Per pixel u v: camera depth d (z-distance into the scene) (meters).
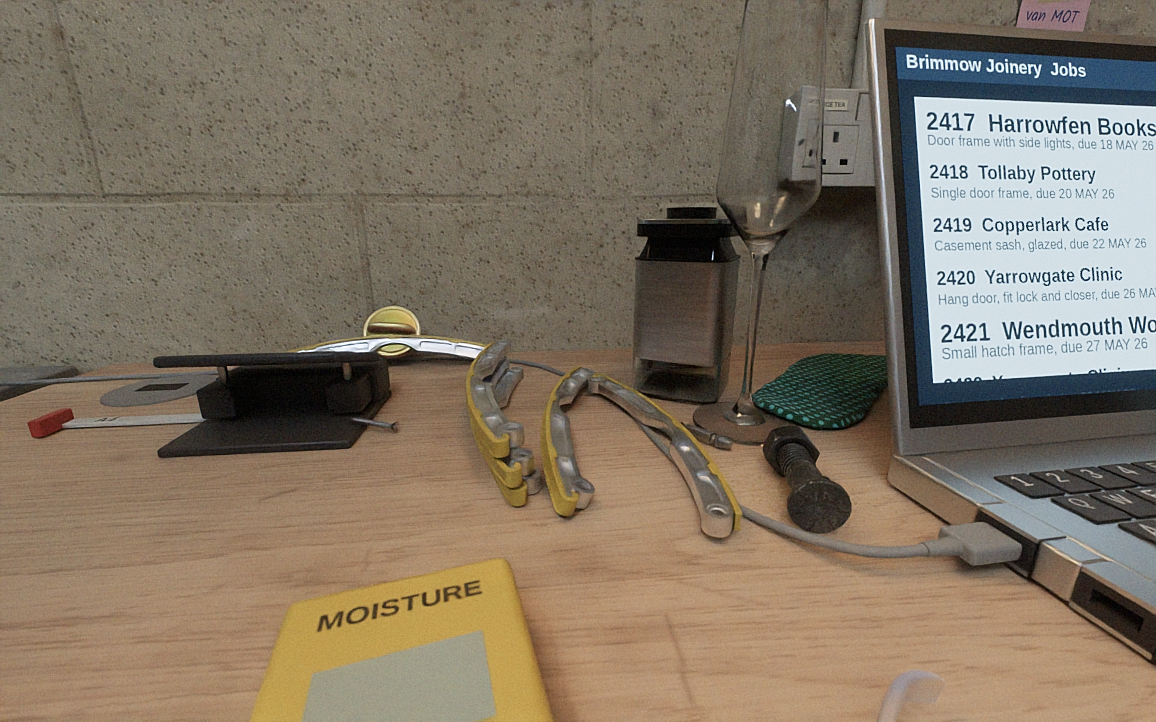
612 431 0.313
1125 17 0.485
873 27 0.243
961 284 0.245
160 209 0.440
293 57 0.419
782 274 0.520
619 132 0.464
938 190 0.244
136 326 0.465
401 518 0.222
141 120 0.419
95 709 0.135
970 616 0.165
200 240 0.450
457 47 0.430
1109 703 0.135
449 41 0.428
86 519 0.222
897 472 0.239
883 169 0.241
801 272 0.522
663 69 0.453
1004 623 0.163
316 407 0.340
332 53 0.421
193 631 0.161
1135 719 0.131
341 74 0.426
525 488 0.228
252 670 0.146
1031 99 0.255
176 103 0.419
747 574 0.186
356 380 0.323
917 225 0.242
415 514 0.225
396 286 0.481
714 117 0.469
